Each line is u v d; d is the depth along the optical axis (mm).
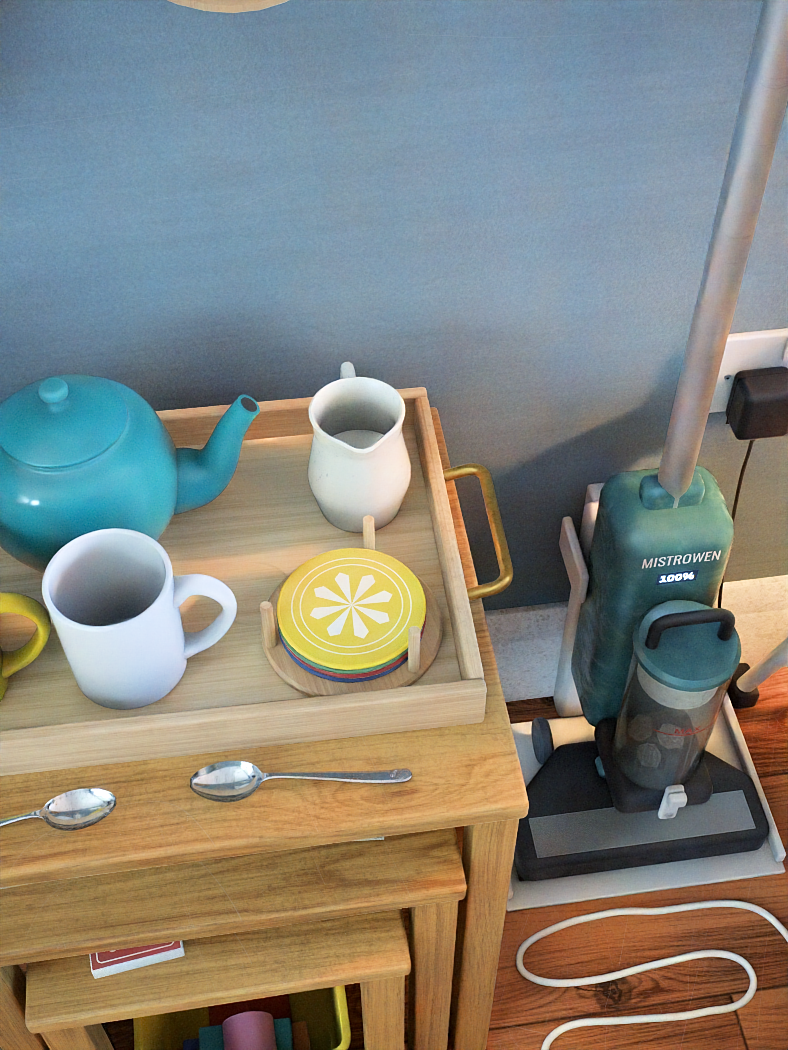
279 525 951
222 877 859
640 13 836
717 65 873
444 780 826
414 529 948
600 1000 1204
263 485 977
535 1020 1193
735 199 821
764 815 1271
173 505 893
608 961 1228
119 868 799
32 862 791
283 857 868
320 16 807
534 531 1227
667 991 1209
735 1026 1188
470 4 815
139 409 876
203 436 998
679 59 866
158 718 810
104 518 845
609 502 1064
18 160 853
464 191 922
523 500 1190
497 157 904
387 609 867
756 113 774
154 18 793
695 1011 1191
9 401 864
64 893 852
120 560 845
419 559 930
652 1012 1197
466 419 1099
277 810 813
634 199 948
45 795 820
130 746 820
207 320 977
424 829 818
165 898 850
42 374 995
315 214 919
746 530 1273
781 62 747
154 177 877
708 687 1027
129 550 836
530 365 1061
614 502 1060
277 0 741
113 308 956
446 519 914
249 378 1028
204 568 926
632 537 1034
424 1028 1053
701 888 1274
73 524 840
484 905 929
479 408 1091
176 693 858
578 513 1216
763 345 1070
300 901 848
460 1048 1158
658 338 1058
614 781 1173
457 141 890
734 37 859
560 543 1197
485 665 882
